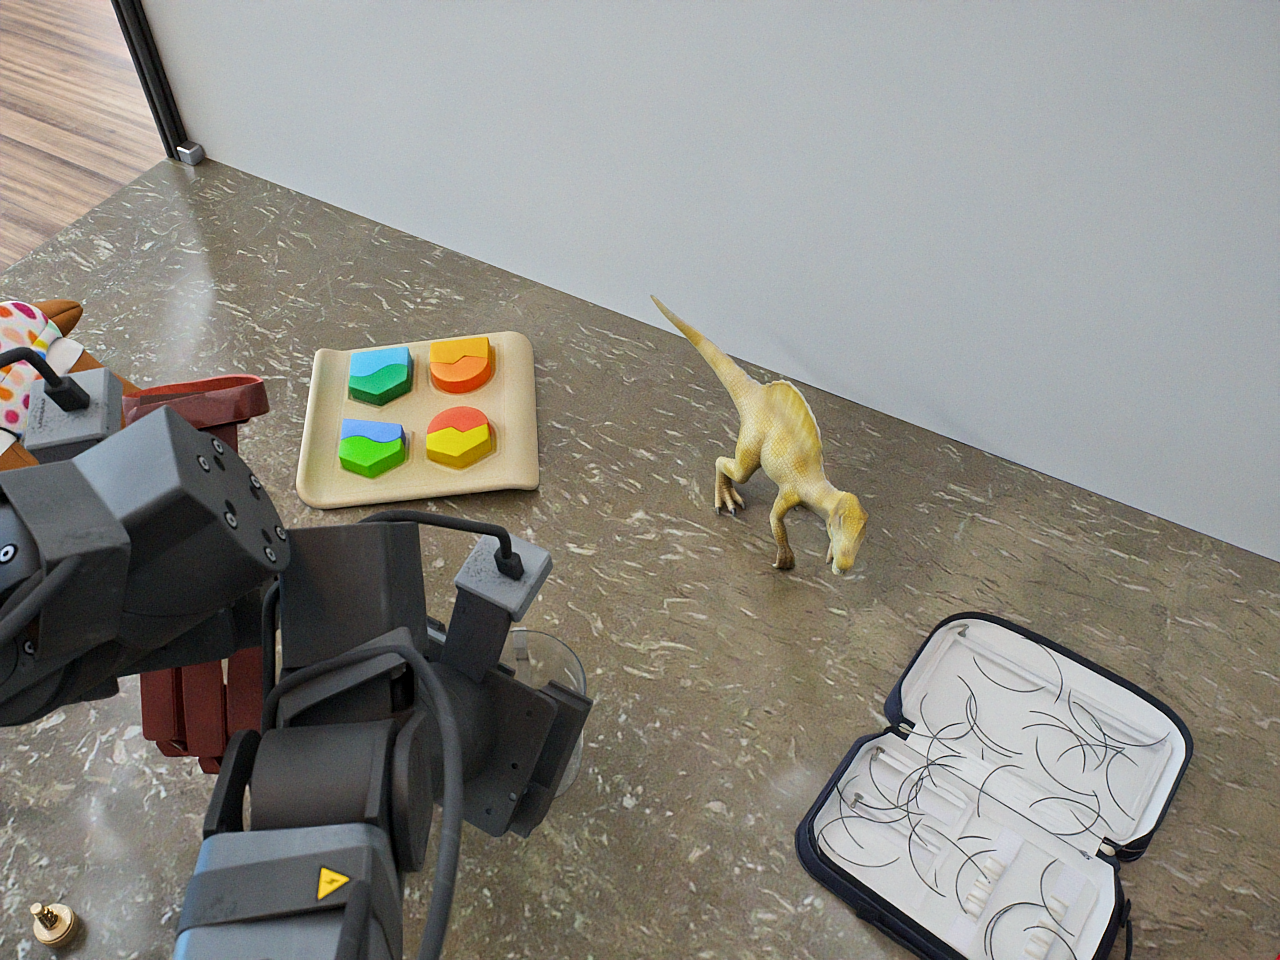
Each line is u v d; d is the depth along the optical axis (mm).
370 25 919
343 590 435
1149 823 653
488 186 973
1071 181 679
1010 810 661
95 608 368
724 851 665
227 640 485
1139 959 614
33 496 363
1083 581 780
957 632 748
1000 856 648
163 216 1121
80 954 642
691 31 755
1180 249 670
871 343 853
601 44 803
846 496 700
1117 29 606
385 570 437
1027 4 623
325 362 943
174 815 696
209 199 1137
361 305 1015
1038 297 746
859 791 674
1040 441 827
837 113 736
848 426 888
